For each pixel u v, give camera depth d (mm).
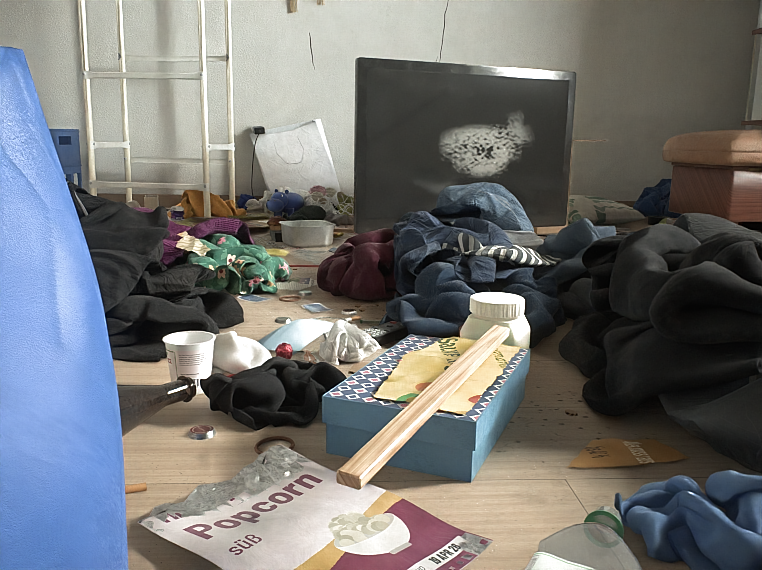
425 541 585
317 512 609
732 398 701
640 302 947
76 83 3150
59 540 250
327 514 606
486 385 767
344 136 3268
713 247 965
